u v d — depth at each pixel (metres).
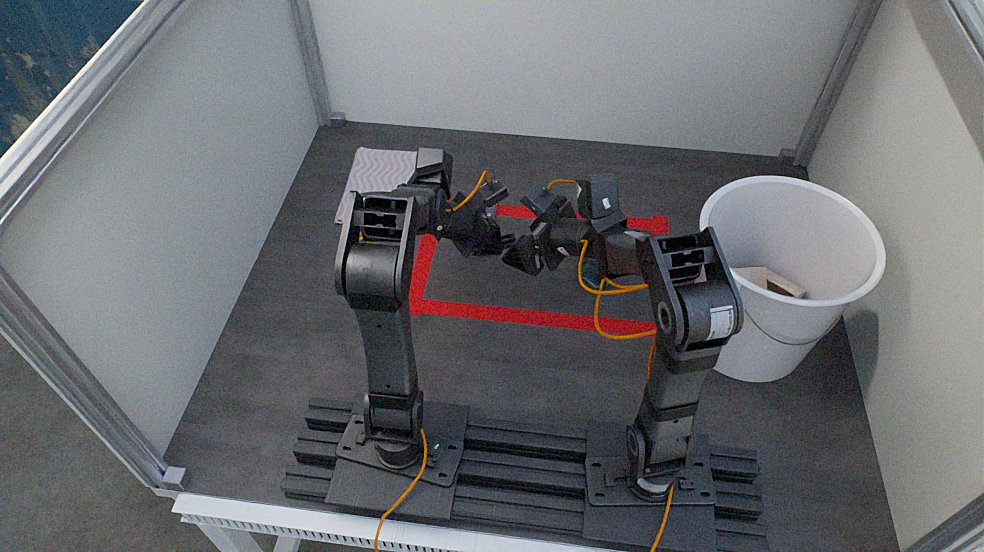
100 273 0.909
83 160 0.854
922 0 1.109
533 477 1.043
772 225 1.210
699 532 0.983
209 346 1.227
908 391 1.033
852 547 1.014
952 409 0.918
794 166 1.564
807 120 1.499
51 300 0.824
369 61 1.539
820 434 1.132
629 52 1.437
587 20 1.395
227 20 1.172
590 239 1.033
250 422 1.149
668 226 1.442
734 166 1.565
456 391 1.187
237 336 1.263
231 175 1.244
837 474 1.087
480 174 1.549
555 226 1.107
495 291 1.330
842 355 1.233
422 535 1.030
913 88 1.110
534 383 1.197
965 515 0.822
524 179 1.538
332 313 1.297
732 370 1.184
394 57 1.522
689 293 0.738
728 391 1.185
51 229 0.812
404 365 0.897
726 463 1.057
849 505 1.055
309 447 1.076
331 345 1.250
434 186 1.018
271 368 1.218
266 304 1.311
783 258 1.245
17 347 0.779
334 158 1.586
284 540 1.634
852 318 1.247
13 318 0.730
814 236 1.179
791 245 1.220
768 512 1.048
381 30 1.475
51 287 0.821
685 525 0.989
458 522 1.040
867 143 1.259
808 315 1.017
